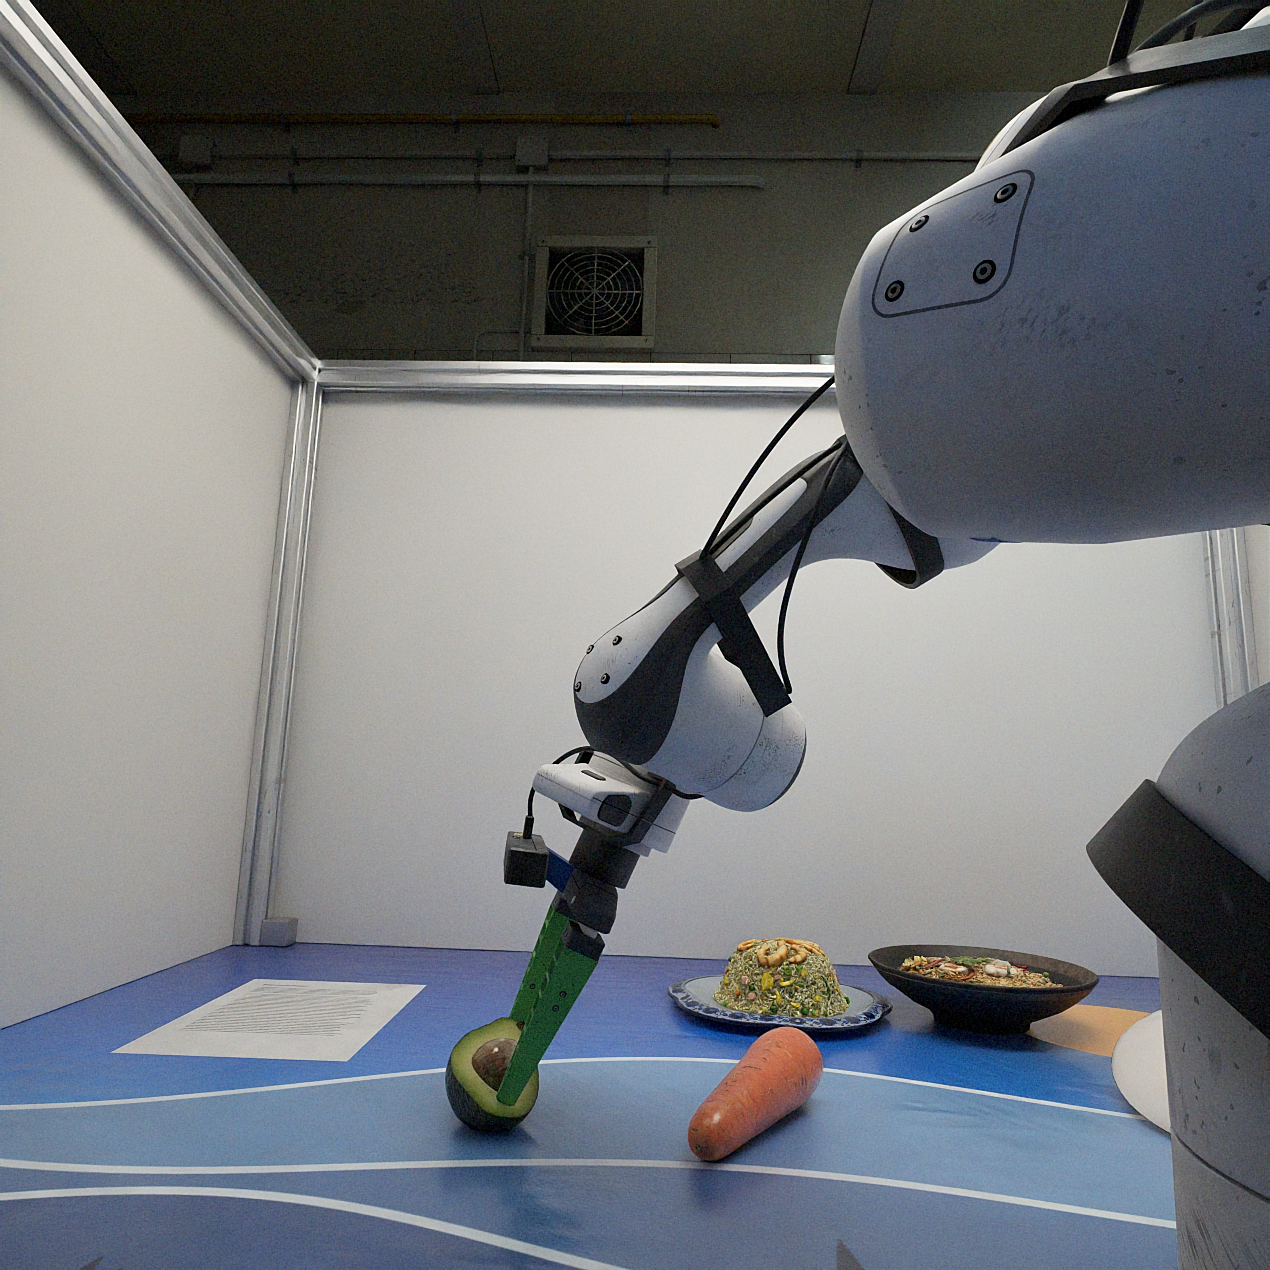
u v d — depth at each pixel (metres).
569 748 1.334
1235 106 0.178
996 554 1.362
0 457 0.806
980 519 0.235
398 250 2.263
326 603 1.391
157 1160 0.558
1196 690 1.312
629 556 1.385
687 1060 0.797
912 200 2.236
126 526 0.995
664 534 1.389
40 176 0.848
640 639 0.571
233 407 1.232
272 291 2.254
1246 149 0.173
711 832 1.303
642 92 2.321
